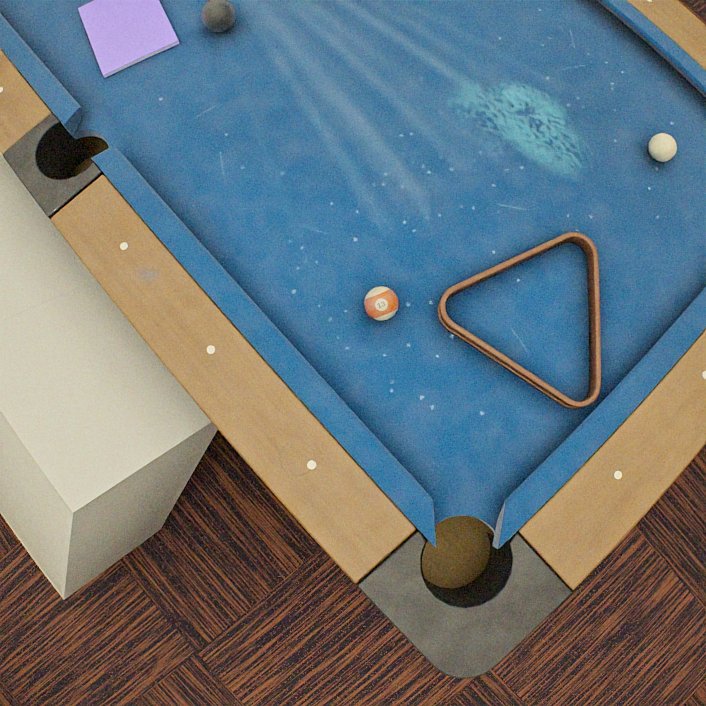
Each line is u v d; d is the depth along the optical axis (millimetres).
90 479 917
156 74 1092
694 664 1578
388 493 903
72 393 982
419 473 950
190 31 1113
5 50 1064
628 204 1043
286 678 1583
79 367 1015
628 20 1085
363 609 1623
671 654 1587
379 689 1578
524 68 1098
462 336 984
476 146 1062
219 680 1579
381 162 1054
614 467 909
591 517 894
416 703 1569
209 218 1032
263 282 1009
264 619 1616
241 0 1128
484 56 1102
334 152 1057
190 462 1226
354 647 1602
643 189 1050
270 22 1116
